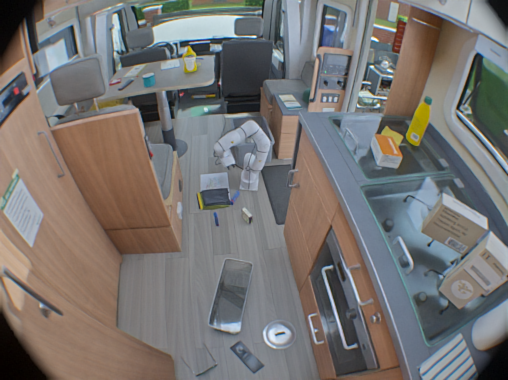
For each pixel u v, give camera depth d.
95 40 1.805
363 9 1.303
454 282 0.452
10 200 0.500
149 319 1.221
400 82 0.961
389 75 4.208
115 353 0.518
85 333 0.412
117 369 0.490
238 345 1.167
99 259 1.120
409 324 0.454
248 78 2.420
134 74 1.706
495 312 0.351
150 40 1.851
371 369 0.551
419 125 0.853
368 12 1.314
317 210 0.976
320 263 0.976
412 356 0.396
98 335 0.467
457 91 0.771
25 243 0.553
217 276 1.458
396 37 0.839
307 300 1.173
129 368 0.563
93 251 1.070
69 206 0.899
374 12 1.353
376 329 0.554
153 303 1.294
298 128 1.097
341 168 0.804
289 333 1.218
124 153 0.968
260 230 1.704
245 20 1.888
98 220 1.224
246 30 1.965
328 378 0.876
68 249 0.838
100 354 0.440
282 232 1.700
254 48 2.134
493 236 0.378
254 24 1.923
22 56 0.506
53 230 0.747
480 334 0.365
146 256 1.505
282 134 2.009
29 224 0.593
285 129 1.979
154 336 1.154
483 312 0.436
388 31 6.906
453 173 0.830
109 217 1.222
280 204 1.858
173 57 2.114
